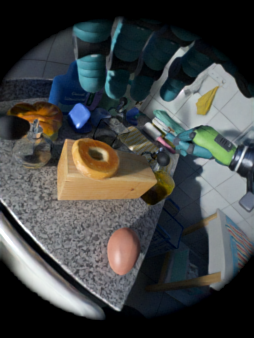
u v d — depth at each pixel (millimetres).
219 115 782
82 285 190
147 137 710
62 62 421
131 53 56
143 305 895
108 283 205
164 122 762
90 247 231
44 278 169
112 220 290
